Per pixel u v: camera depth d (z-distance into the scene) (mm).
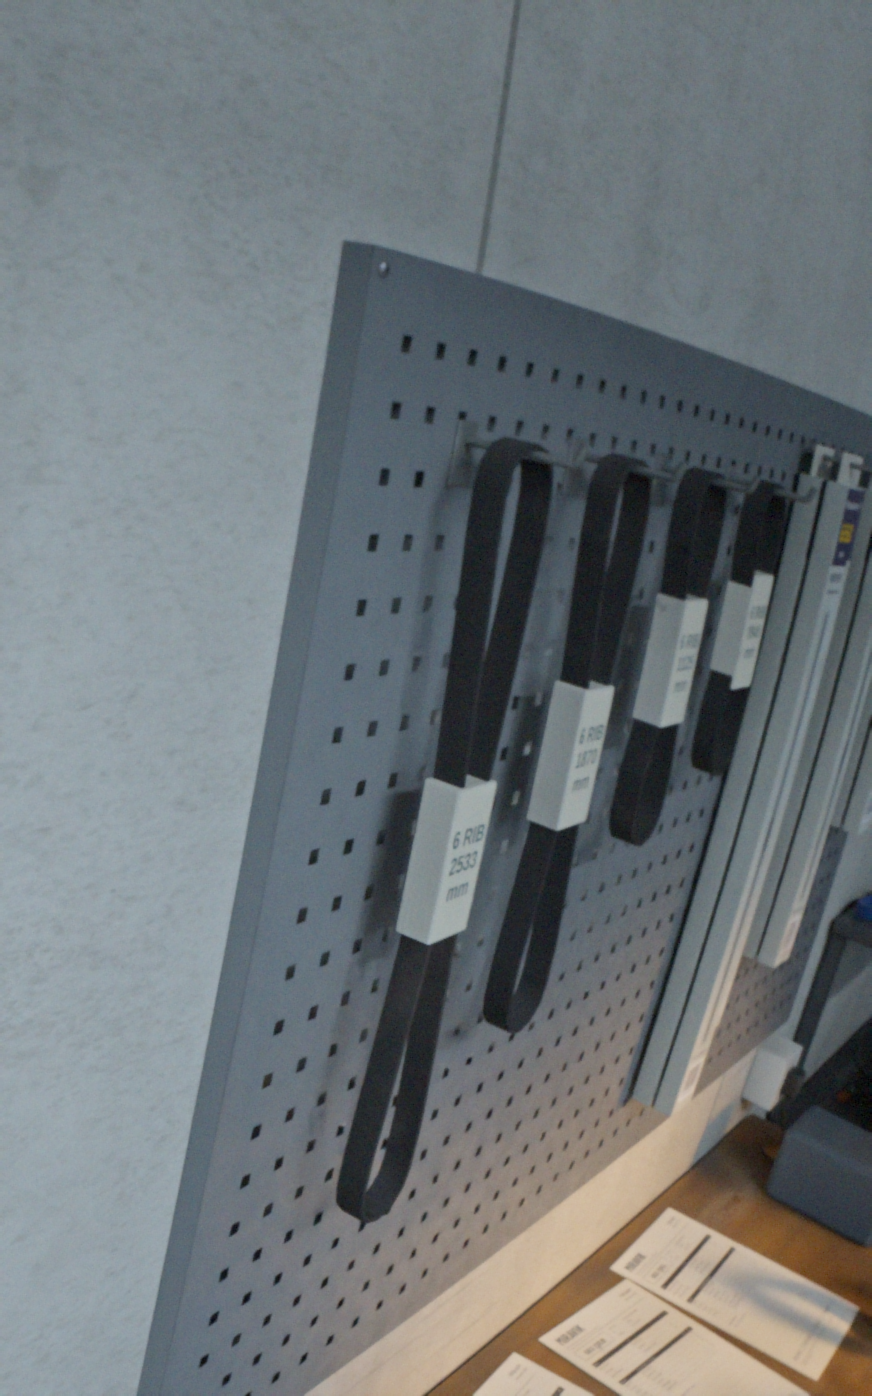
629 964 1422
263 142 639
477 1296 1565
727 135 954
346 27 638
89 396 642
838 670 1501
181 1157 985
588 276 893
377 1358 1420
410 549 876
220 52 594
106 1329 1013
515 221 808
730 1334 1710
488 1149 1337
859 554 1432
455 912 943
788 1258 1870
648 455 1015
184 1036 925
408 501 817
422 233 752
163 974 880
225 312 676
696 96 899
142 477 689
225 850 871
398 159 710
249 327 692
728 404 1087
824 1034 2475
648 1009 1529
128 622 727
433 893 920
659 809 1158
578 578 937
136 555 710
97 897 805
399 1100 1044
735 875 1430
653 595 1117
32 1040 818
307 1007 978
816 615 1287
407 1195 1241
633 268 931
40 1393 987
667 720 1091
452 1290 1495
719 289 1041
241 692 817
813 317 1208
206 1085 956
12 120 540
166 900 850
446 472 833
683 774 1326
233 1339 1164
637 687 1215
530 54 747
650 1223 1910
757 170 1013
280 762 846
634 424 980
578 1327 1692
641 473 904
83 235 595
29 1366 962
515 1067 1301
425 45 683
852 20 1043
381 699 885
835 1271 1854
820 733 1534
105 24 545
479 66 720
